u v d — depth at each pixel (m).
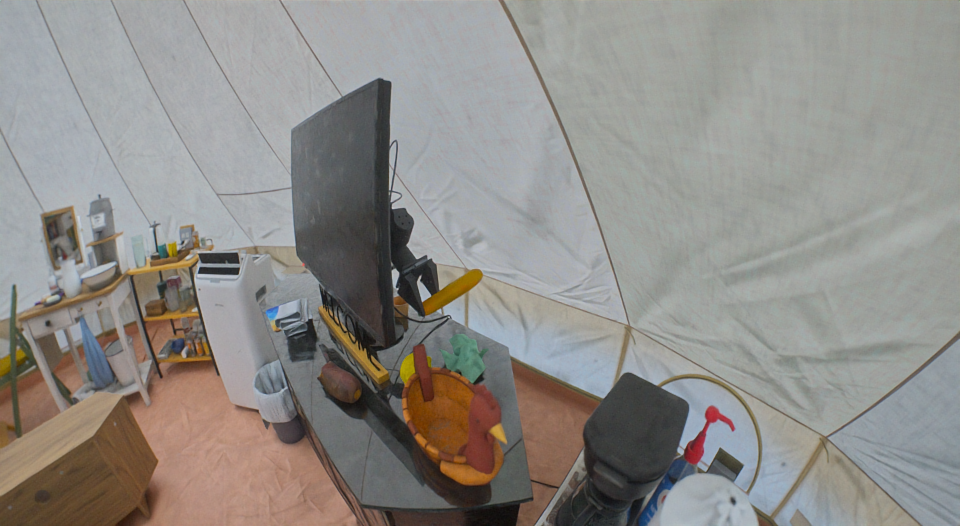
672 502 0.184
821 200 0.170
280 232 1.813
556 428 1.410
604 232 0.773
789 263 0.269
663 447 0.288
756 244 0.321
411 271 0.721
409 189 1.246
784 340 0.369
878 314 0.118
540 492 1.039
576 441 1.316
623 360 1.354
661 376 1.147
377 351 0.741
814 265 0.220
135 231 0.789
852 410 0.220
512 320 1.786
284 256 2.064
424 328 0.889
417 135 0.799
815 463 0.380
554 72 0.433
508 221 0.969
